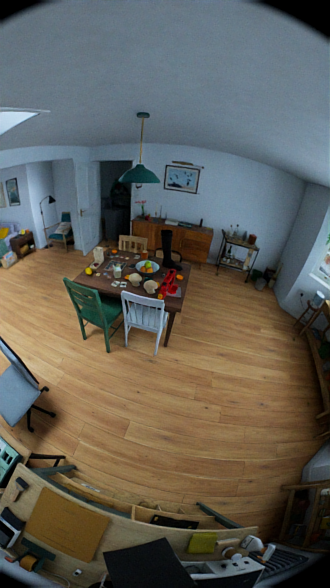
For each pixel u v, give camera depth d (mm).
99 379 1736
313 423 1192
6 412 910
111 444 1230
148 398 1624
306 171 1337
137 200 3394
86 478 873
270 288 3274
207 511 590
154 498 846
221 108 633
